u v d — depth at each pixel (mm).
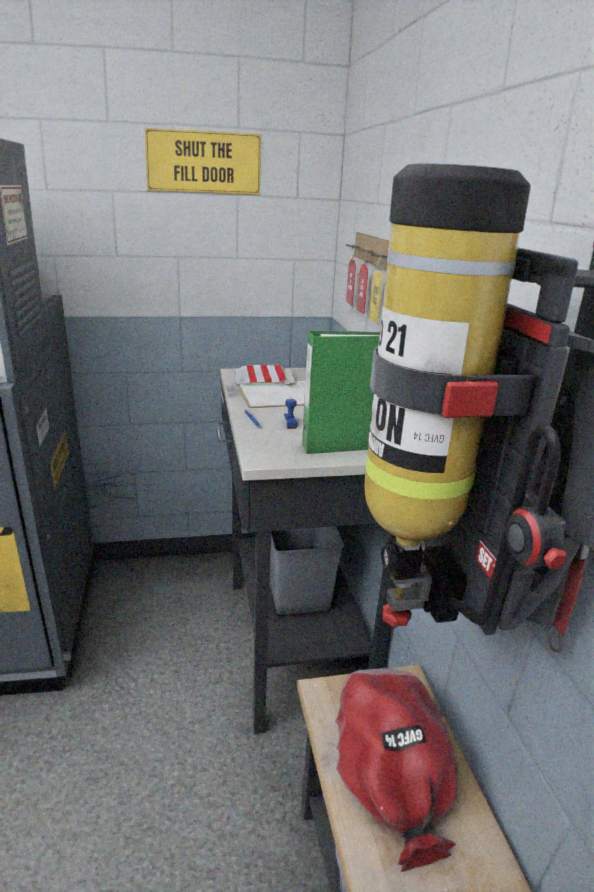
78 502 2125
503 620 805
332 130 1938
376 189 1654
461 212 593
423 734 1078
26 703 1786
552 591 764
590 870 816
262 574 1470
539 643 951
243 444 1429
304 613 1882
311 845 1431
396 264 664
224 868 1366
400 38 1414
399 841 1026
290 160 1955
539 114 880
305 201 2025
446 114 1196
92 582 2365
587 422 717
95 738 1688
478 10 1034
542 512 631
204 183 1930
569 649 870
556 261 626
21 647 1683
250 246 2056
